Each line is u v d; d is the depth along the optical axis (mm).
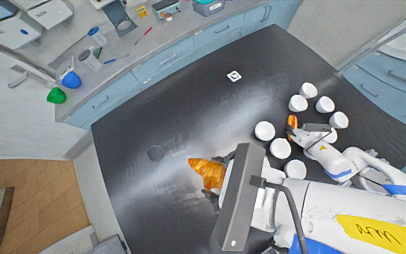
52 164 1476
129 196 559
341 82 632
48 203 1270
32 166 1510
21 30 467
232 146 590
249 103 658
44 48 652
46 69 745
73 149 1328
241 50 804
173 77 785
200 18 734
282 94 653
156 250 460
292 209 79
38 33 508
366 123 525
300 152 536
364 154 268
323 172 486
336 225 72
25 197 1336
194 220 494
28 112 730
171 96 734
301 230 71
